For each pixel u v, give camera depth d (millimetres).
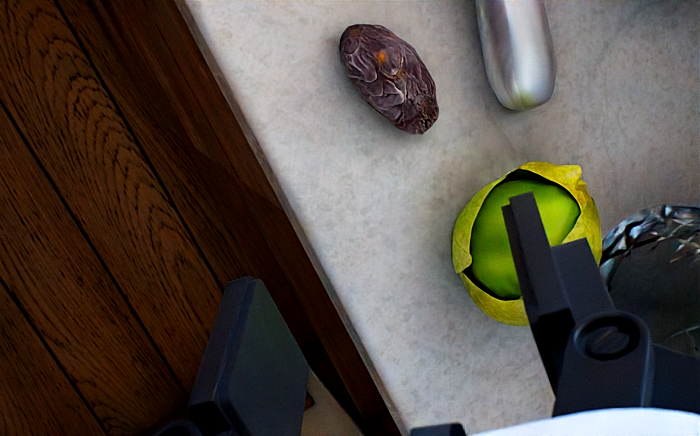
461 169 305
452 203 306
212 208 1191
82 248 1134
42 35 1062
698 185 349
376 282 301
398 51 262
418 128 278
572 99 317
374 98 268
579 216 269
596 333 117
